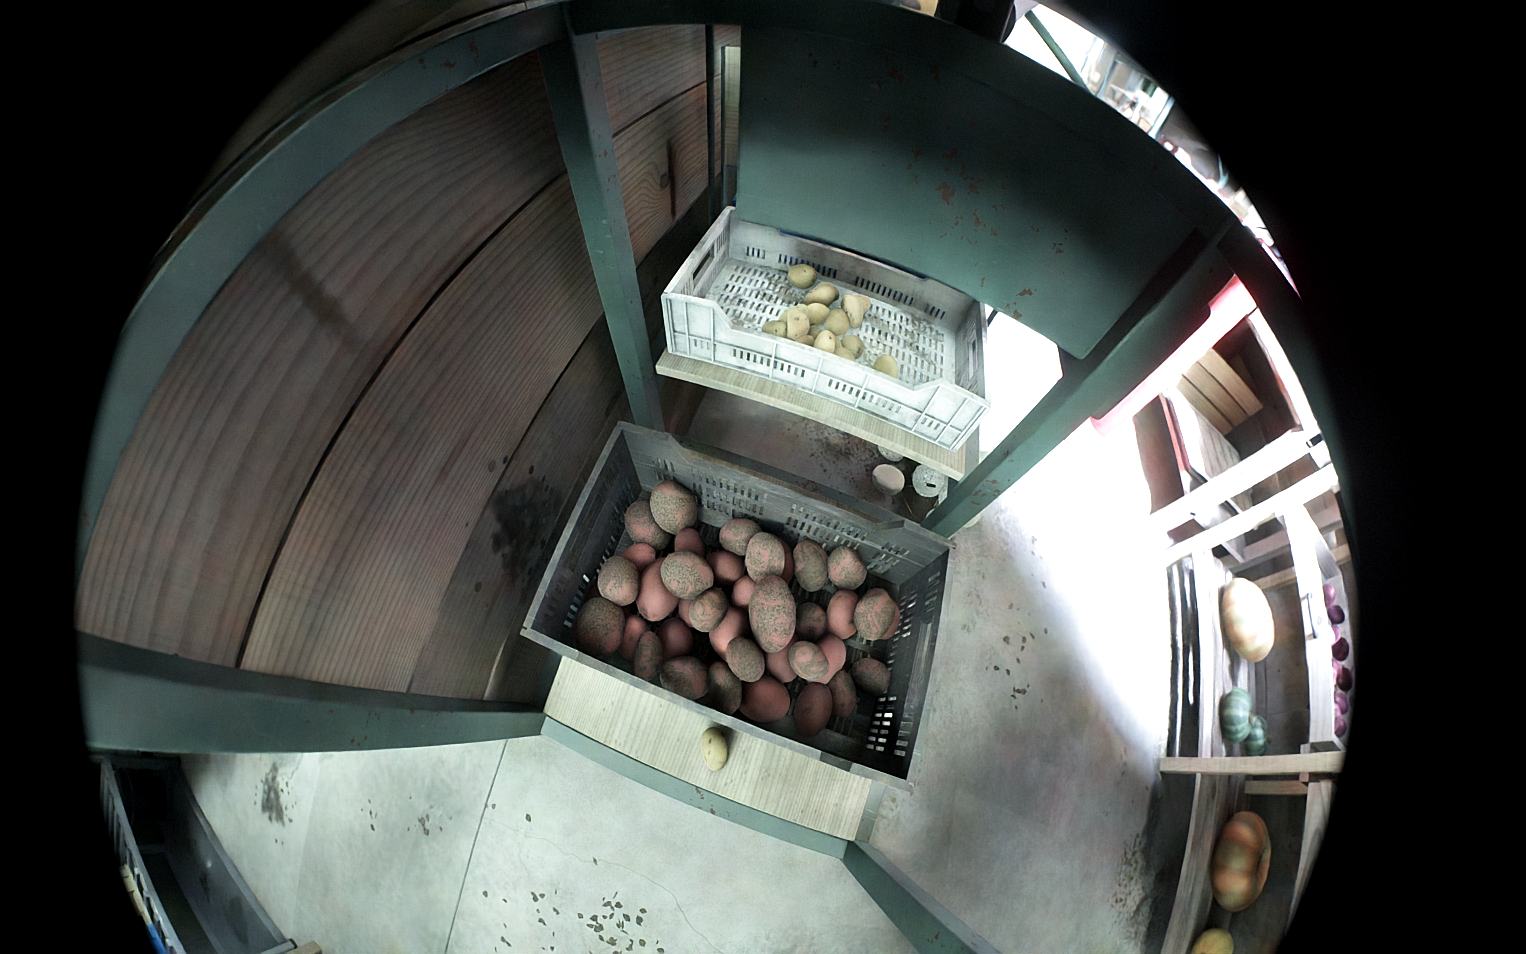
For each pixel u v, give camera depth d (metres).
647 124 0.352
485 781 0.821
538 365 0.397
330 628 0.237
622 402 0.636
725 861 0.781
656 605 0.517
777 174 0.249
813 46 0.145
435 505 0.323
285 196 0.075
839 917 0.740
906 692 0.449
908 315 0.585
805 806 0.524
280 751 0.159
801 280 0.578
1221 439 0.832
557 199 0.301
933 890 0.746
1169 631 0.887
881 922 0.732
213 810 0.730
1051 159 0.143
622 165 0.358
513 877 0.763
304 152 0.070
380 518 0.264
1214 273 0.109
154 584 0.092
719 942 0.731
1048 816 0.773
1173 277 0.140
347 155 0.090
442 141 0.163
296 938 0.653
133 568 0.077
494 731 0.436
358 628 0.267
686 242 0.614
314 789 0.791
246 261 0.091
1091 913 0.684
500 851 0.779
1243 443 0.792
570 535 0.450
